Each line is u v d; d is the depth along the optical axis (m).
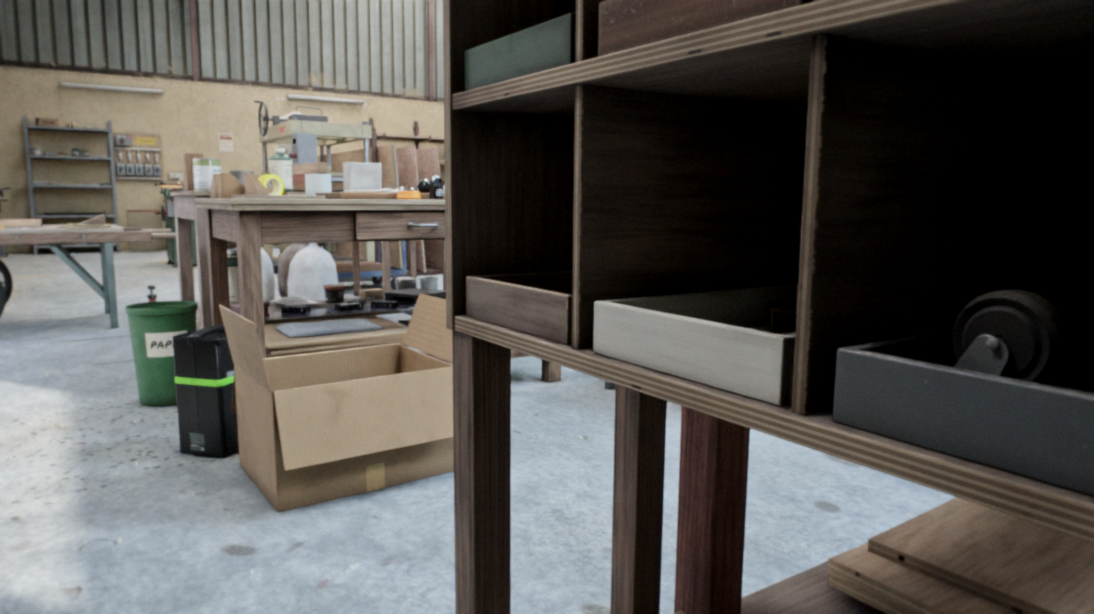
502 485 0.749
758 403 0.420
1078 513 0.283
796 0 0.384
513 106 0.671
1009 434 0.311
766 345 0.417
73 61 9.992
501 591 0.764
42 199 9.888
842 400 0.378
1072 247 0.505
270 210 2.347
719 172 0.629
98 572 1.465
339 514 1.753
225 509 1.771
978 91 0.456
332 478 1.829
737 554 0.918
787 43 0.395
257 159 11.366
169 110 10.610
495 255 0.748
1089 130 0.492
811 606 1.002
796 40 0.387
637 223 0.585
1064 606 0.863
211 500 1.825
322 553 1.558
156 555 1.539
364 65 12.216
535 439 2.319
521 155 0.751
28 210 9.815
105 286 4.722
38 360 3.370
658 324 0.492
